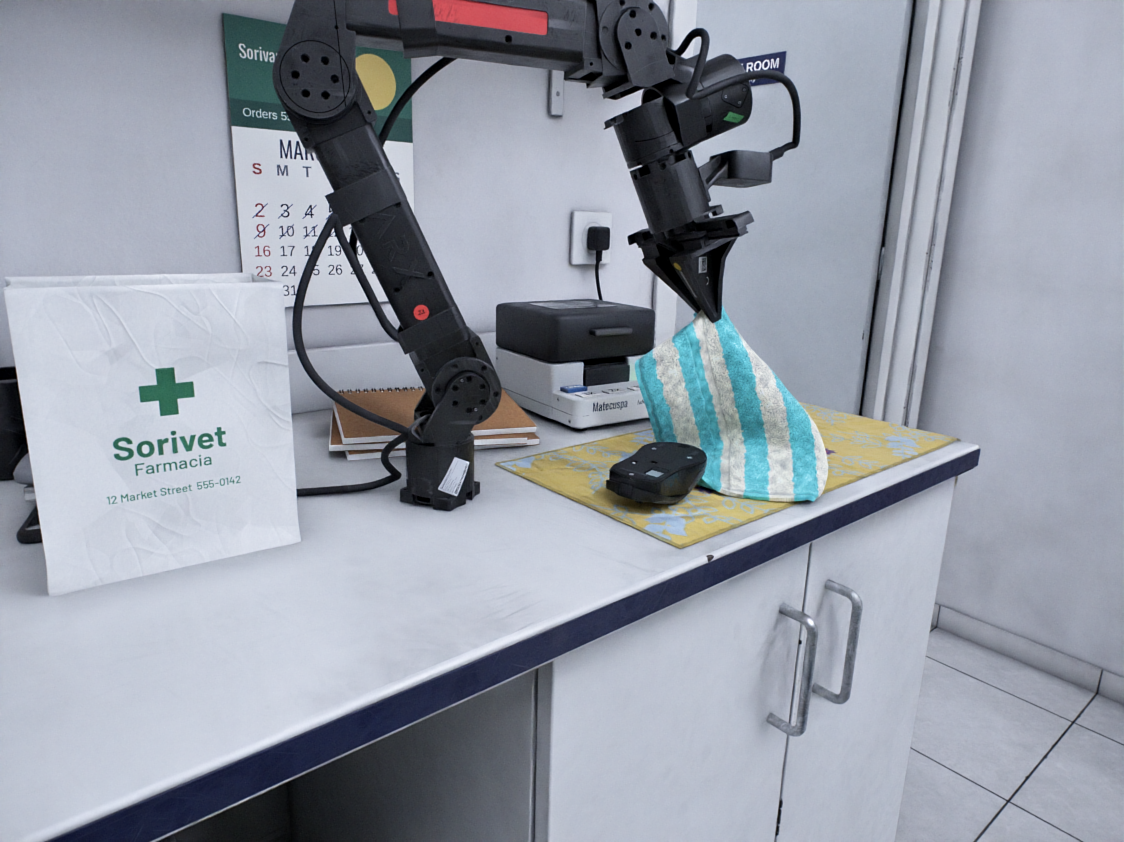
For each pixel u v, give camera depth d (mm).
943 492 906
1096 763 1671
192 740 363
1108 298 1794
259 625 465
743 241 2396
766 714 732
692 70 626
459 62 1011
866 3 1995
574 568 552
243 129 850
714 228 637
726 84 618
